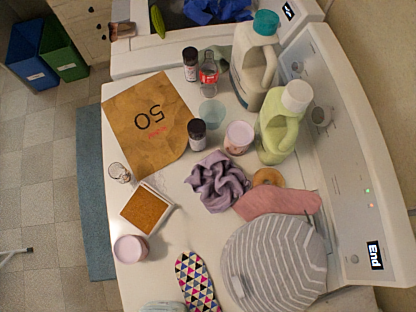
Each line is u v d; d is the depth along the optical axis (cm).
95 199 152.1
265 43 49.3
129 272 57.3
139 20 81.0
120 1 84.9
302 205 61.9
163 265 58.1
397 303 65.6
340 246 58.4
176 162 65.8
